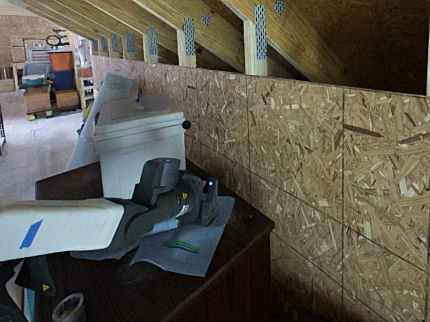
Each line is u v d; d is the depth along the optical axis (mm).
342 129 618
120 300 465
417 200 506
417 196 505
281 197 810
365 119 571
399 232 539
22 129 3709
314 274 736
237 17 1402
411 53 1071
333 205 661
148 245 584
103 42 3002
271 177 837
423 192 496
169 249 572
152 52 1748
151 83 1652
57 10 2227
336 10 987
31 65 5603
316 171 692
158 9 1192
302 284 777
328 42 1267
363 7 908
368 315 615
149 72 1660
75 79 5391
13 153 2868
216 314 549
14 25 7247
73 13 2315
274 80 781
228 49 1531
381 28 985
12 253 250
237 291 596
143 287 489
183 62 1306
